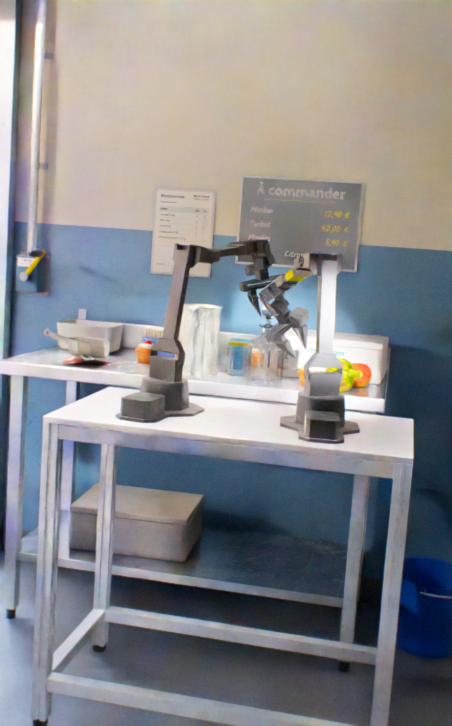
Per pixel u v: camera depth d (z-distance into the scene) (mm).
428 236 3016
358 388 2675
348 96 3019
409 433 2249
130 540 2866
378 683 2053
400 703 2502
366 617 3073
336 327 3112
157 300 3231
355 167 3040
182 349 2309
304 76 3041
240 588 2707
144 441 2113
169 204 3175
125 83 3169
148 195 3196
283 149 3082
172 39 3118
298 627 2955
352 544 2612
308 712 2420
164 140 3163
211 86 3108
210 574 2764
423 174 2998
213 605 3086
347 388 2597
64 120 3228
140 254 3226
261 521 3243
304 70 3039
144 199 3200
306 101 3049
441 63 2948
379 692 2055
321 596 2659
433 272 3026
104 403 2369
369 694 2541
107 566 2646
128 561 2827
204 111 3123
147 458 3305
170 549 2847
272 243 3117
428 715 2447
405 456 1992
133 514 2855
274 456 2050
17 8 3172
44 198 3276
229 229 3150
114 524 2869
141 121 3172
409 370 3077
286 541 3121
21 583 3162
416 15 2947
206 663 2660
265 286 2631
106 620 2667
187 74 3121
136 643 2759
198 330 2775
